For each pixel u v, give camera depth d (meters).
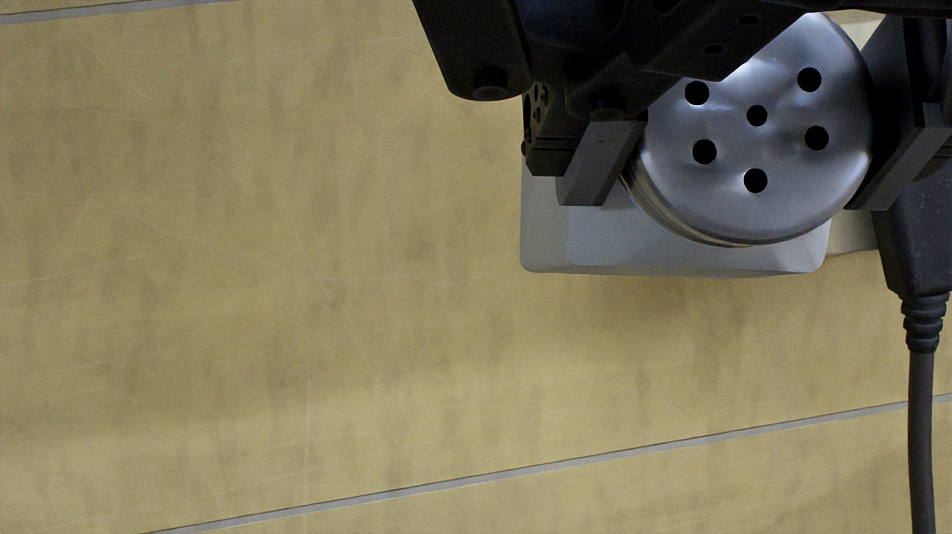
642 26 0.311
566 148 0.360
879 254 0.700
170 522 0.646
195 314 0.630
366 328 0.649
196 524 0.649
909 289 0.629
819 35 0.357
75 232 0.611
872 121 0.358
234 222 0.626
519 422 0.675
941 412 0.725
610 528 0.696
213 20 0.607
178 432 0.639
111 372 0.627
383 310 0.649
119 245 0.617
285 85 0.619
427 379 0.660
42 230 0.608
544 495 0.685
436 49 0.312
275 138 0.622
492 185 0.649
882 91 0.362
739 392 0.698
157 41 0.603
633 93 0.329
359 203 0.637
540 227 0.419
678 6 0.302
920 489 0.655
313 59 0.619
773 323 0.694
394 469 0.665
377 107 0.630
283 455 0.652
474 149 0.643
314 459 0.656
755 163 0.356
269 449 0.650
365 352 0.651
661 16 0.306
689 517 0.705
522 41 0.314
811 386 0.706
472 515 0.679
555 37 0.324
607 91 0.328
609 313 0.674
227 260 0.628
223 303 0.632
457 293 0.655
